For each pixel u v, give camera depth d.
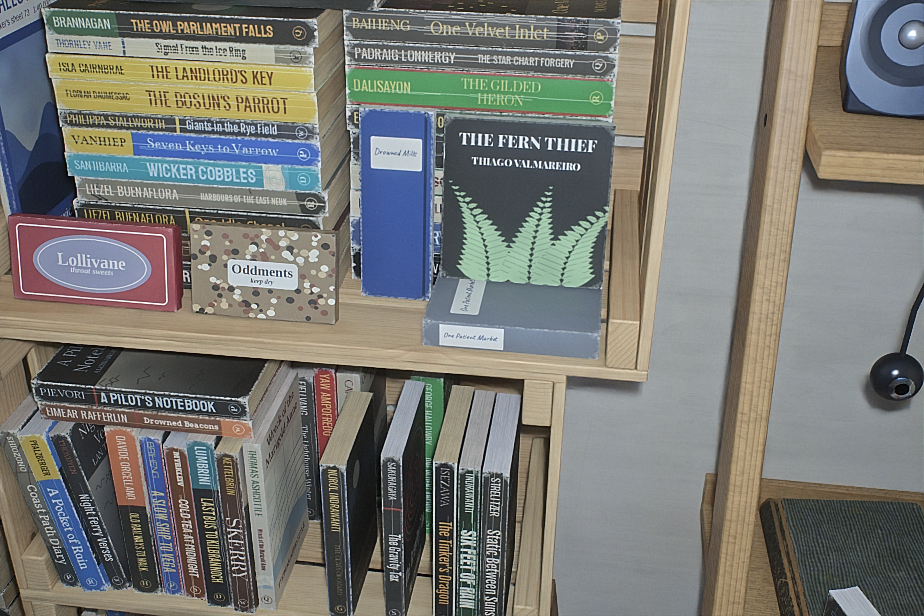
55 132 0.902
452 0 0.787
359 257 0.860
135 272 0.809
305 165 0.785
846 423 1.075
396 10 0.761
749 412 0.777
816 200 0.968
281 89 0.757
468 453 0.837
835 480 1.110
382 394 1.059
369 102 0.796
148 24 0.748
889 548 1.019
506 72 0.774
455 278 0.824
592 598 1.232
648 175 0.799
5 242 0.867
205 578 0.917
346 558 0.888
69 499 0.895
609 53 0.755
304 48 0.743
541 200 0.794
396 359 0.778
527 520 0.977
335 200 0.825
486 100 0.783
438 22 0.761
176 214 0.819
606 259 0.910
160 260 0.804
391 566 0.887
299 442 0.964
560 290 0.813
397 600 0.905
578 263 0.807
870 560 1.006
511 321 0.770
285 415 0.910
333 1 0.750
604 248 0.800
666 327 1.050
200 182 0.804
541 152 0.781
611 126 0.767
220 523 0.885
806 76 0.710
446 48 0.768
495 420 0.877
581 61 0.759
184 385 0.847
